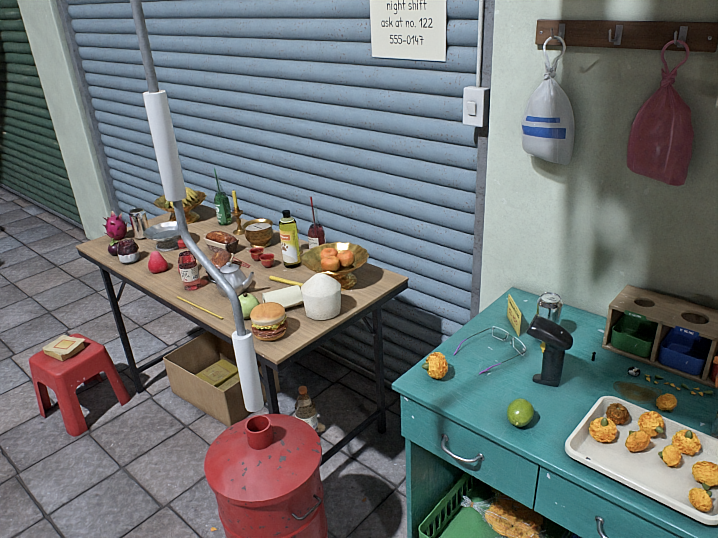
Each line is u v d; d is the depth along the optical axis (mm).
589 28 1359
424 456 1610
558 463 1167
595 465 1122
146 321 3202
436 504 1773
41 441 2385
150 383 2700
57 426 2464
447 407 1336
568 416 1286
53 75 3591
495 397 1357
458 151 1850
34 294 3560
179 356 2610
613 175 1470
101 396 2631
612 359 1460
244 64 2401
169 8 2606
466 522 1811
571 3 1378
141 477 2185
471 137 1793
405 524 1937
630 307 1426
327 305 1709
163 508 2055
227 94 2563
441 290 2136
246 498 1434
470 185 1867
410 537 1706
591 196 1532
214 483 1481
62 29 3340
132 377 2606
